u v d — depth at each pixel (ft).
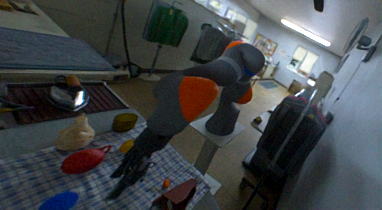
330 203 1.844
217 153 5.689
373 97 2.494
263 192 5.202
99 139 1.919
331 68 21.443
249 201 2.688
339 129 3.225
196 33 9.399
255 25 25.072
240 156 6.141
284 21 17.826
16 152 1.460
